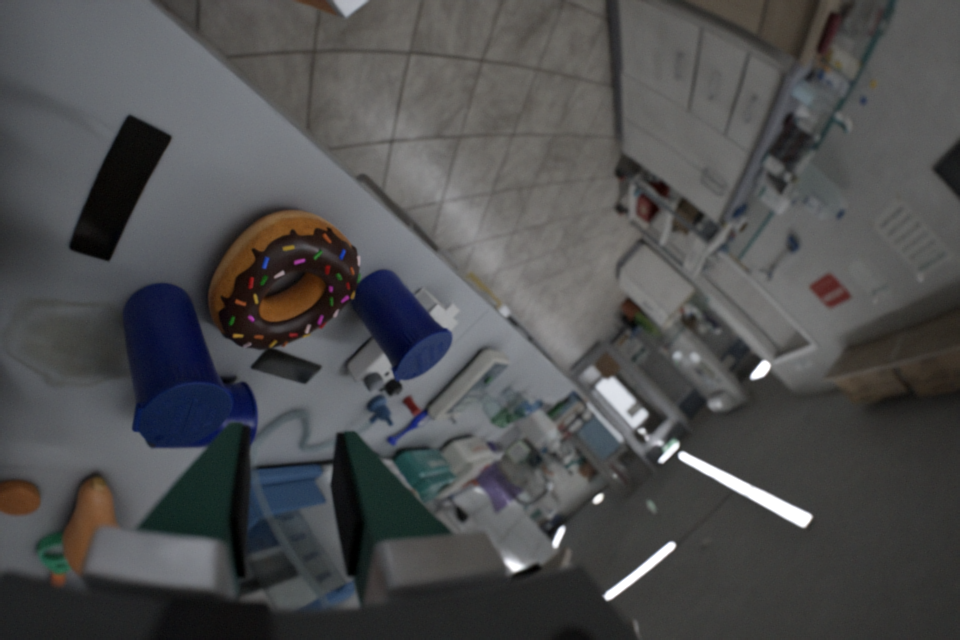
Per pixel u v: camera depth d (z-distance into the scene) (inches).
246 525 2.88
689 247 153.86
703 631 68.47
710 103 51.02
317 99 37.92
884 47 27.54
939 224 36.58
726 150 56.62
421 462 27.51
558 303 152.17
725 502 124.11
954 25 14.74
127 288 6.52
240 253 7.38
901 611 26.43
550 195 88.38
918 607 23.86
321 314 9.86
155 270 6.84
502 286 106.96
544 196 86.97
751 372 254.01
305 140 7.50
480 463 36.10
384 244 11.76
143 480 10.59
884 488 51.04
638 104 67.21
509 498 72.49
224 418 7.24
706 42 41.36
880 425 67.23
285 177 7.81
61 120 3.50
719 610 71.06
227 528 2.17
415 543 2.39
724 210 70.60
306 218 8.09
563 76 60.45
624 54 57.78
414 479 26.43
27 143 3.19
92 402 7.27
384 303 11.71
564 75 60.44
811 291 86.58
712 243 86.69
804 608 47.42
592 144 83.47
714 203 71.94
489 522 57.47
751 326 139.55
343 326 13.27
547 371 43.22
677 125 62.75
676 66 48.99
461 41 43.64
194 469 2.48
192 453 11.81
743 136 50.42
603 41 58.88
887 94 32.60
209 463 2.62
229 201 7.20
